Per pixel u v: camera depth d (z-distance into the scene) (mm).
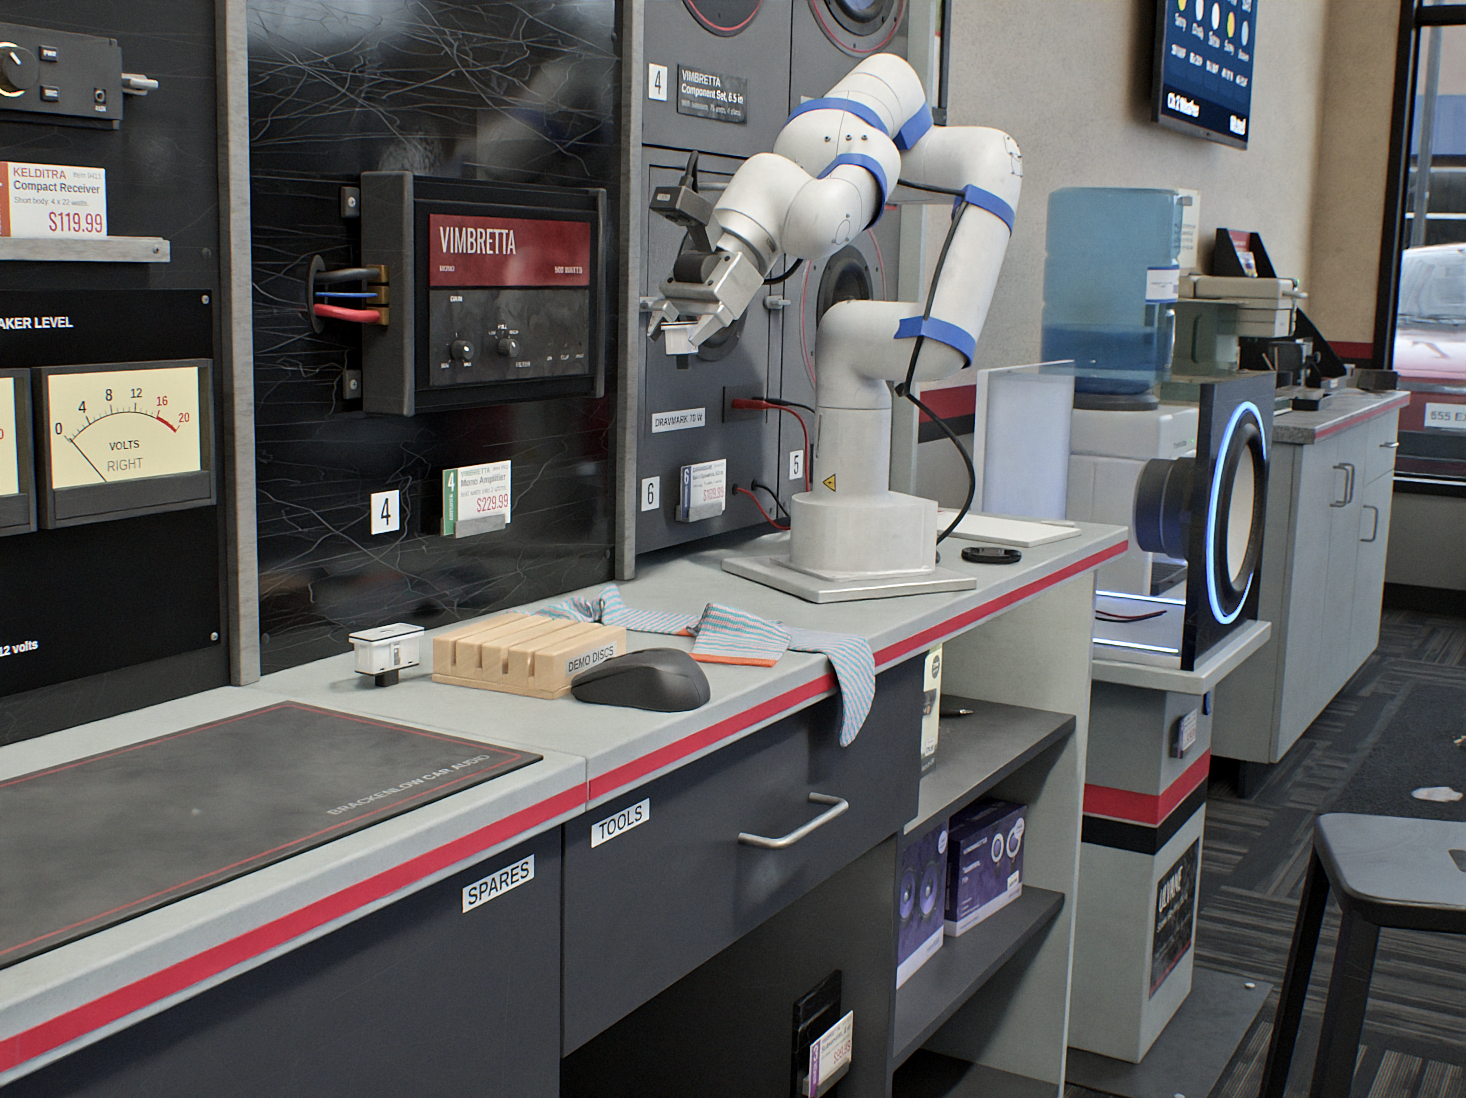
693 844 1310
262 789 1036
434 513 1492
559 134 1594
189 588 1246
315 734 1158
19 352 1095
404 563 1464
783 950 1814
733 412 1940
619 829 1211
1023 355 3651
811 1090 1693
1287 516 3841
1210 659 2528
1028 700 2303
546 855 1133
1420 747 4451
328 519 1374
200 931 841
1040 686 2292
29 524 1103
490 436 1551
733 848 1370
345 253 1358
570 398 1657
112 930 825
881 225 2243
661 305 1593
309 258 1323
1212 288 4033
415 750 1127
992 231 1677
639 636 1504
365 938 977
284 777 1061
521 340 1486
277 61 1271
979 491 2573
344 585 1399
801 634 1514
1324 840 1761
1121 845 2589
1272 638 3895
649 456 1796
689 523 1884
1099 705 2576
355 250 1368
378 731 1169
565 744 1164
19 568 1113
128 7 1145
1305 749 4426
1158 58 4082
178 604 1238
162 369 1200
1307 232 6198
